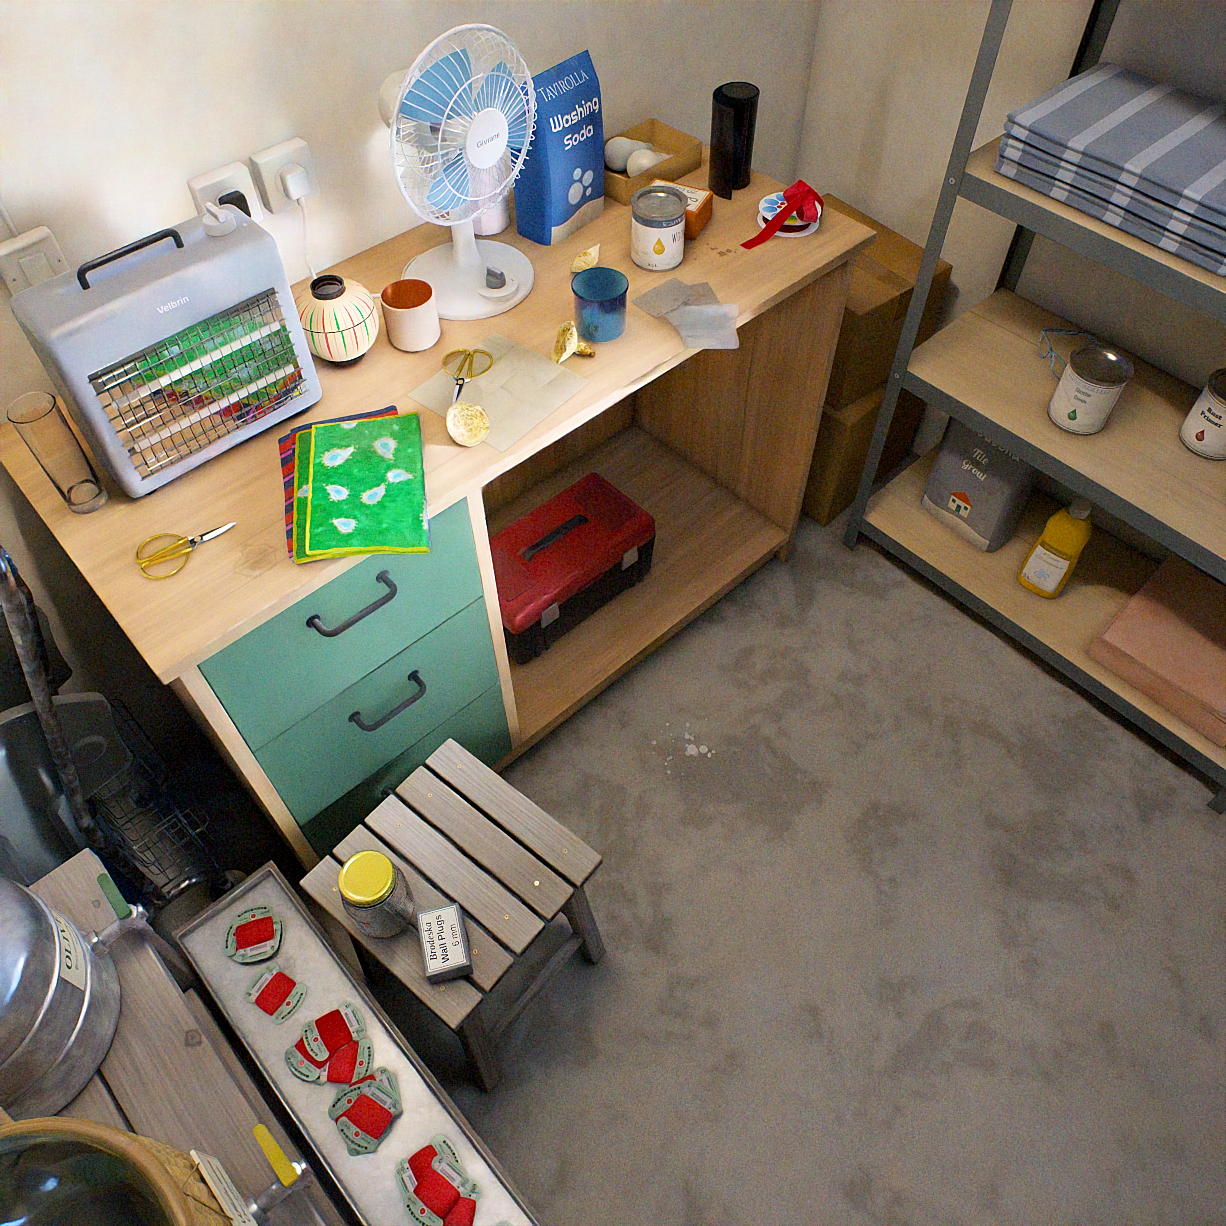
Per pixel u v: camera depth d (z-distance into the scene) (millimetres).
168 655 1103
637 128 1770
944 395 1871
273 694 1284
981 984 1721
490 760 1857
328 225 1533
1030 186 1531
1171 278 1416
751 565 2195
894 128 2066
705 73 1915
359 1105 1313
